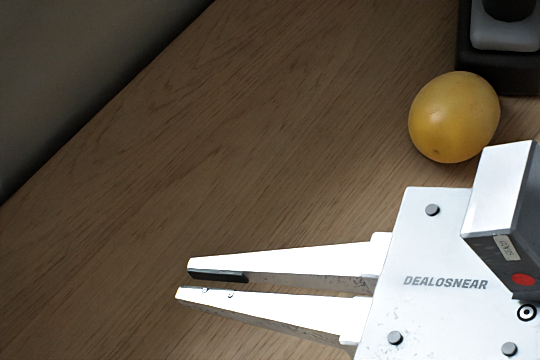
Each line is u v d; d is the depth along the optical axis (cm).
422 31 93.9
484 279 46.9
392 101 90.2
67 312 81.4
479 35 85.0
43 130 89.1
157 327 80.4
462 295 46.9
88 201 86.4
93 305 81.6
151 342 79.8
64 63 87.0
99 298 81.9
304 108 90.2
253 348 79.1
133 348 79.6
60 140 91.6
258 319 52.9
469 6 89.0
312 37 94.1
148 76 92.7
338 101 90.4
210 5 96.7
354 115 89.6
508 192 40.3
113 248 84.1
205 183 86.8
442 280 47.6
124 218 85.4
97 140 89.5
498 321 45.6
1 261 83.9
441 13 94.9
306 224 84.4
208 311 55.0
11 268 83.6
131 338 80.0
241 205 85.6
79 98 90.9
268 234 84.1
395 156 87.3
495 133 88.0
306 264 53.1
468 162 86.7
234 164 87.6
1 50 80.3
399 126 88.8
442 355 45.7
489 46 85.4
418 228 49.6
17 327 80.9
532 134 87.8
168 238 84.3
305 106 90.3
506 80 87.8
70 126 91.8
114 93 94.6
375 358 46.7
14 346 80.1
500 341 45.1
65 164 88.4
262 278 54.6
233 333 79.8
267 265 54.0
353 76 91.7
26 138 87.8
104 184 87.2
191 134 89.4
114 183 87.2
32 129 87.9
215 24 95.4
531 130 88.0
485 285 46.8
